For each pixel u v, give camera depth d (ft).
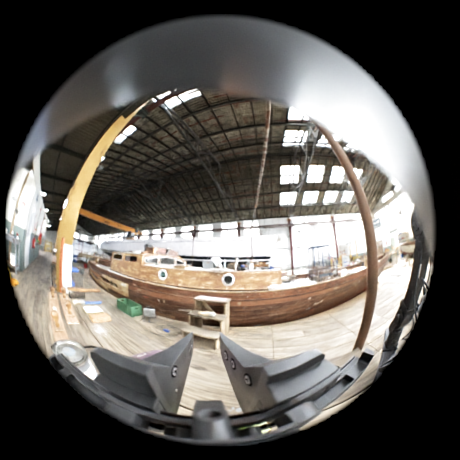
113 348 0.691
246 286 8.946
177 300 7.224
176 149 25.274
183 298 7.191
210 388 0.519
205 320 6.854
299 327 5.036
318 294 6.061
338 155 1.104
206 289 9.255
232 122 18.183
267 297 6.511
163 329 5.144
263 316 6.463
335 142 1.094
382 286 4.492
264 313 6.451
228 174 38.468
